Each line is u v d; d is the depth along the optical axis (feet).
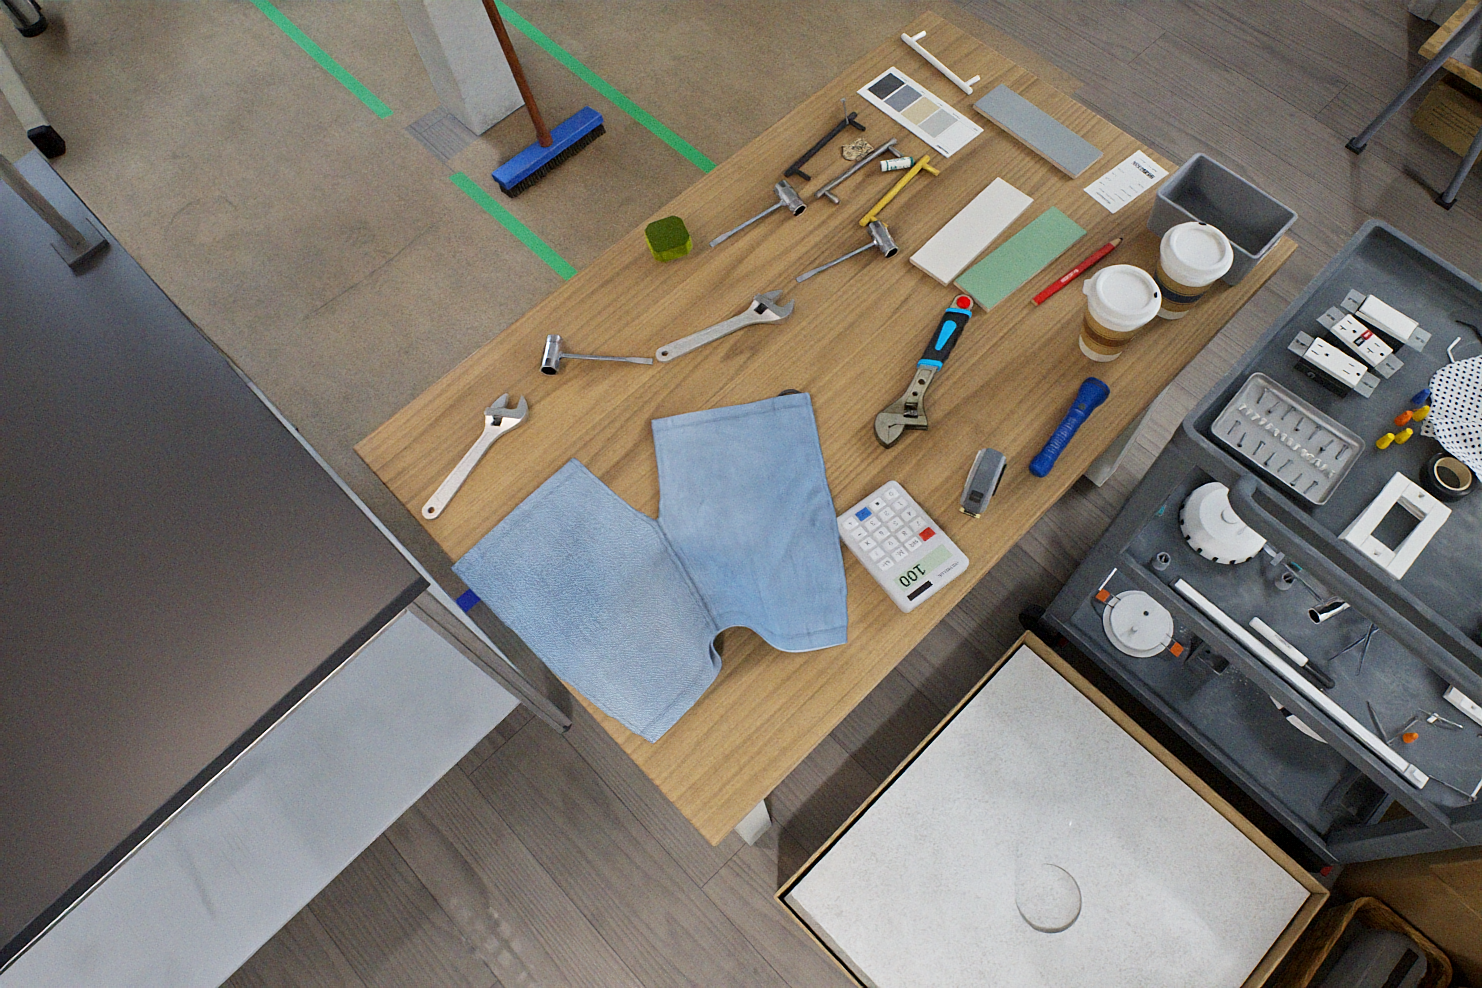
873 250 4.561
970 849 5.267
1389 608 3.213
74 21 9.222
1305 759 5.393
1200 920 5.059
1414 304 3.936
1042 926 5.132
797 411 4.186
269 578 3.618
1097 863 5.205
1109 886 5.153
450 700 5.499
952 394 4.223
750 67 8.472
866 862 5.264
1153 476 4.014
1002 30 8.545
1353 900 5.460
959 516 3.986
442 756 5.369
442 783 6.036
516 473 4.156
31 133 8.193
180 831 5.249
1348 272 4.015
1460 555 3.480
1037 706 5.573
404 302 7.580
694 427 4.201
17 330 4.163
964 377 4.256
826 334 4.378
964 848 5.271
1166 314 4.306
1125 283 3.958
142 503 3.775
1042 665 5.670
